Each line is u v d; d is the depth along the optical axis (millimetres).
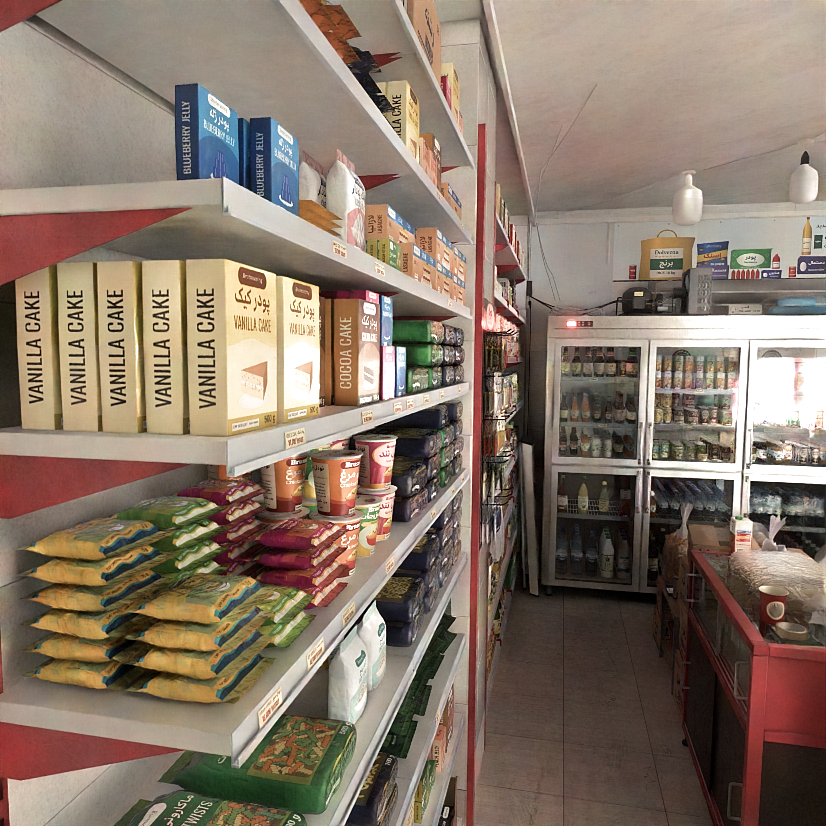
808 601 2273
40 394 725
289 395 831
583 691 3650
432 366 1778
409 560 1741
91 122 908
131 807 970
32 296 716
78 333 706
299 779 992
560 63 2776
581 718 3376
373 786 1341
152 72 927
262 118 758
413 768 1594
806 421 4643
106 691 758
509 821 2620
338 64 924
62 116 856
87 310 702
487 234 2645
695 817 2653
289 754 1049
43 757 738
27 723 728
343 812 1043
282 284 804
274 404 790
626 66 2798
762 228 5218
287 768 1013
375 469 1363
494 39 2311
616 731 3261
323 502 1133
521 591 5208
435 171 1737
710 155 4004
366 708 1301
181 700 728
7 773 751
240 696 725
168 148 1084
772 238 5209
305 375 881
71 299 704
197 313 674
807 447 4666
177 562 875
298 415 862
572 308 5580
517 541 5560
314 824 978
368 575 1169
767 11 2347
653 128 3545
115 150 958
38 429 730
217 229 755
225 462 650
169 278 680
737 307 4636
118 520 821
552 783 2857
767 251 5224
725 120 3417
